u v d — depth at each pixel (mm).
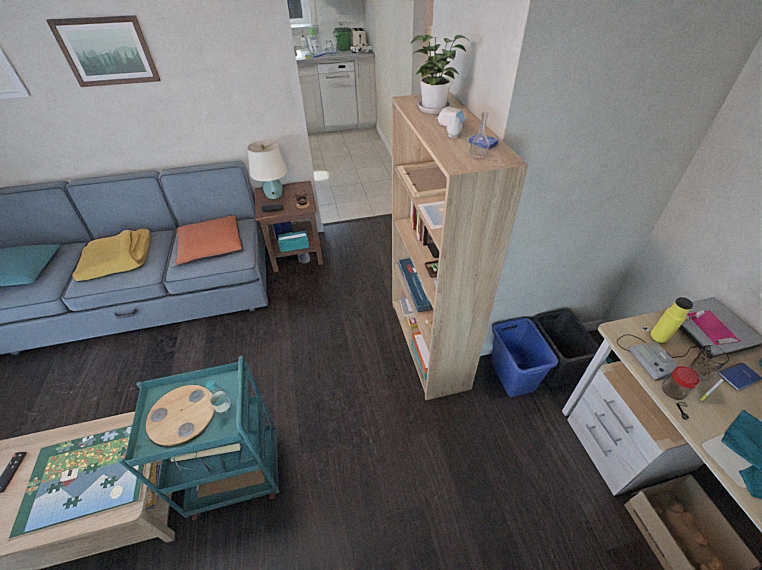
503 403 2357
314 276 3171
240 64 2575
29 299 2381
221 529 1879
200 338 2714
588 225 2032
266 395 2396
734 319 1780
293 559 1792
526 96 1463
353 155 4729
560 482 2032
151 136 2727
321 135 5144
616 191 1918
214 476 1649
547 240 2029
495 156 1441
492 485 2022
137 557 1798
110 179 2695
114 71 2421
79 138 2624
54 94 2431
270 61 2607
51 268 2565
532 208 1851
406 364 2558
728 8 1435
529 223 1913
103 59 2368
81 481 1632
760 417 1486
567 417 2292
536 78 1426
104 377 2488
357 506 1951
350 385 2446
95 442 1753
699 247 1945
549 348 2246
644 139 1745
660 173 1912
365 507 1947
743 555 1677
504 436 2210
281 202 2960
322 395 2396
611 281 2433
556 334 2587
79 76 2385
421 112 1752
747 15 1472
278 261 3306
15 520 1530
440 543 1837
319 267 3251
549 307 2451
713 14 1435
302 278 3154
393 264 2622
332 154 4745
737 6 1438
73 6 2188
